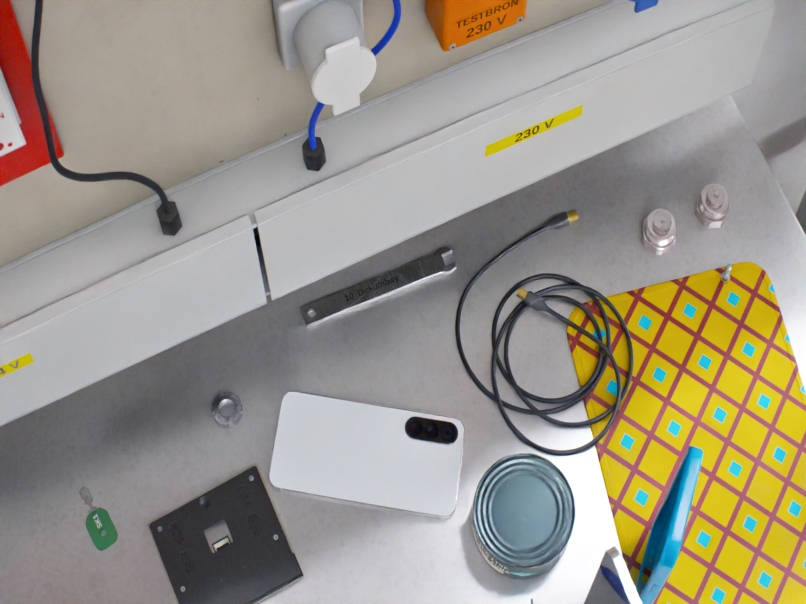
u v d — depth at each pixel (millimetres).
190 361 1094
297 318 1110
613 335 1100
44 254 932
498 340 1093
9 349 910
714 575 1011
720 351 1092
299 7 837
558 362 1092
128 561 1022
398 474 1045
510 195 1158
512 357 1094
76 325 927
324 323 1108
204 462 1057
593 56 1000
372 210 993
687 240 1139
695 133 1185
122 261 929
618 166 1170
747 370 1085
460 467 1047
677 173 1167
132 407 1077
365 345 1100
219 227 936
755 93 1440
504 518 1006
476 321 1108
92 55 804
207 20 831
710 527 1028
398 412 1067
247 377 1088
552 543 996
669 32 1010
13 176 848
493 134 986
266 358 1095
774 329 1100
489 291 1120
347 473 1045
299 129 973
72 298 913
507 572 1003
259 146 967
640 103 1050
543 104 984
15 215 892
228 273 969
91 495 1045
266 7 848
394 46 945
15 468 1054
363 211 988
